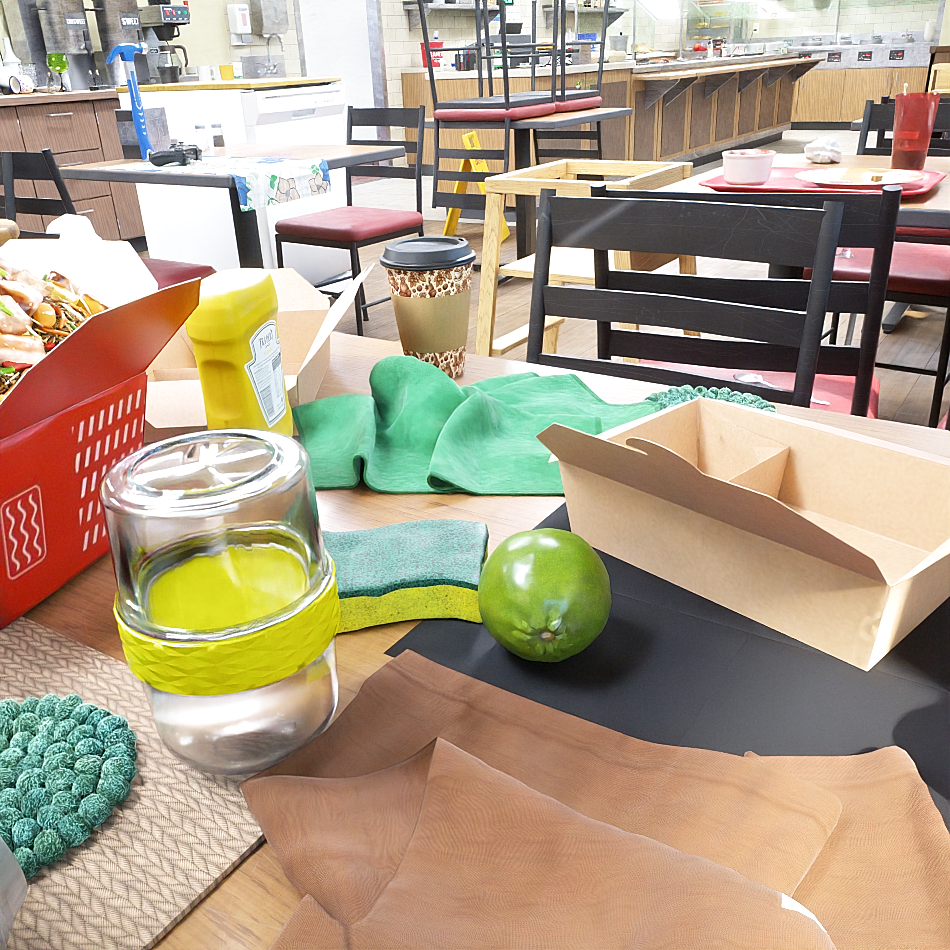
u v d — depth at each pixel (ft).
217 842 1.107
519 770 1.201
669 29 38.731
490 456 2.086
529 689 1.362
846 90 33.870
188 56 20.258
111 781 1.159
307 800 1.120
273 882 1.063
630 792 1.147
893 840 1.063
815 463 1.800
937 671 1.361
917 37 33.891
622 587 1.608
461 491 1.984
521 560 1.342
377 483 2.012
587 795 1.155
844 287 3.805
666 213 3.650
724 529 1.461
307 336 2.839
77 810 1.142
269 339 1.896
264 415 1.894
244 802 1.165
